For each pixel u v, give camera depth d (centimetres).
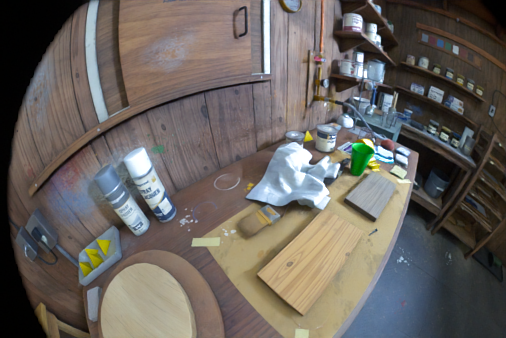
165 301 19.2
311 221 38.6
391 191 46.8
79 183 20.6
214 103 44.5
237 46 36.3
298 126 80.9
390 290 93.4
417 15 54.1
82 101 13.6
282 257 31.6
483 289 58.3
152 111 31.6
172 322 16.8
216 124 49.2
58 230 14.7
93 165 23.3
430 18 46.0
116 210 27.0
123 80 21.1
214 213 42.3
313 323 22.9
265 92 55.9
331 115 99.0
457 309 60.5
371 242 35.4
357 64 73.4
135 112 26.3
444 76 78.2
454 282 81.0
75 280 19.7
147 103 27.6
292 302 24.7
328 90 82.9
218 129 50.7
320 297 26.7
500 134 49.7
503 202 63.3
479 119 67.3
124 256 28.8
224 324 22.3
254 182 52.3
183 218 40.5
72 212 19.7
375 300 89.8
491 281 57.9
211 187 50.4
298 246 33.5
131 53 17.3
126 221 30.1
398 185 52.1
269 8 33.3
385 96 126.9
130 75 20.7
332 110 96.8
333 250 32.6
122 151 29.6
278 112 66.3
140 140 32.7
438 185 113.9
